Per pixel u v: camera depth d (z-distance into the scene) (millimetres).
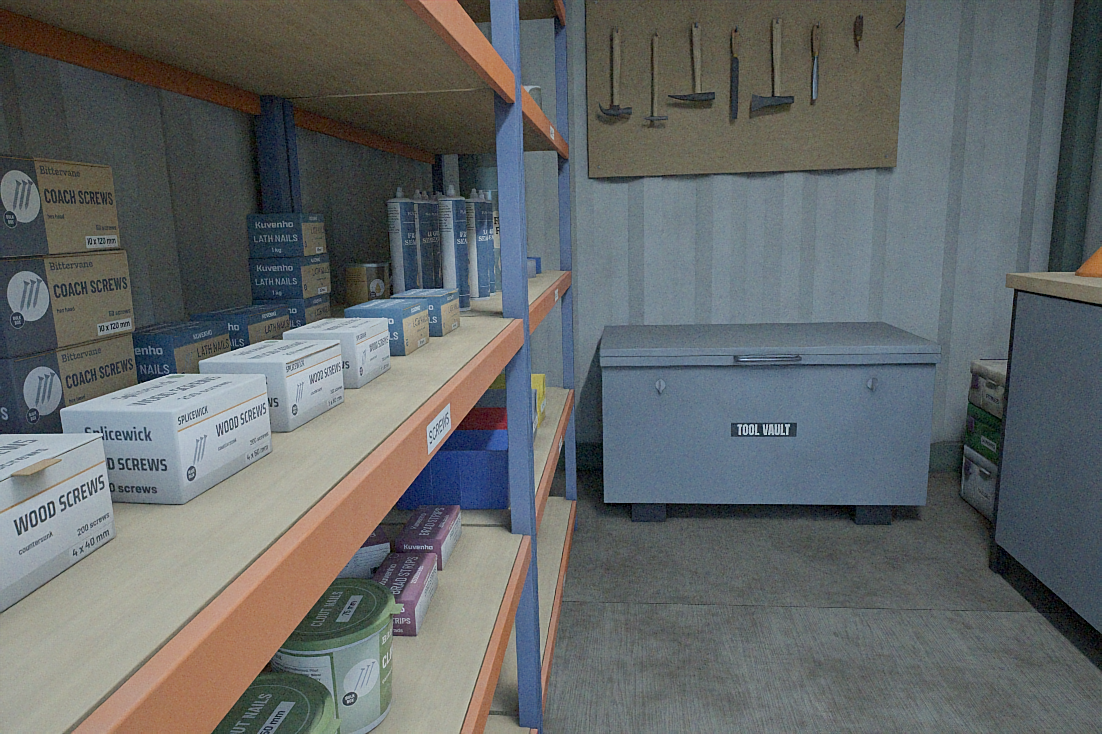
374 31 877
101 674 288
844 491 2599
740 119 2966
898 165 2995
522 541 1359
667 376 2582
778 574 2301
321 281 1171
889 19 2844
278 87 1209
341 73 1113
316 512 448
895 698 1701
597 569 2369
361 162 1853
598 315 3203
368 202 2008
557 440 1975
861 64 2884
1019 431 2085
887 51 2866
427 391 757
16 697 275
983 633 1950
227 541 407
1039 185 2958
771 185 3047
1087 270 1962
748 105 2953
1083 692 1703
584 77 3014
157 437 456
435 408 700
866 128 2927
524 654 1435
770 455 2600
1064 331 1867
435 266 1640
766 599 2154
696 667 1840
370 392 760
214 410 493
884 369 2504
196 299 1198
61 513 374
